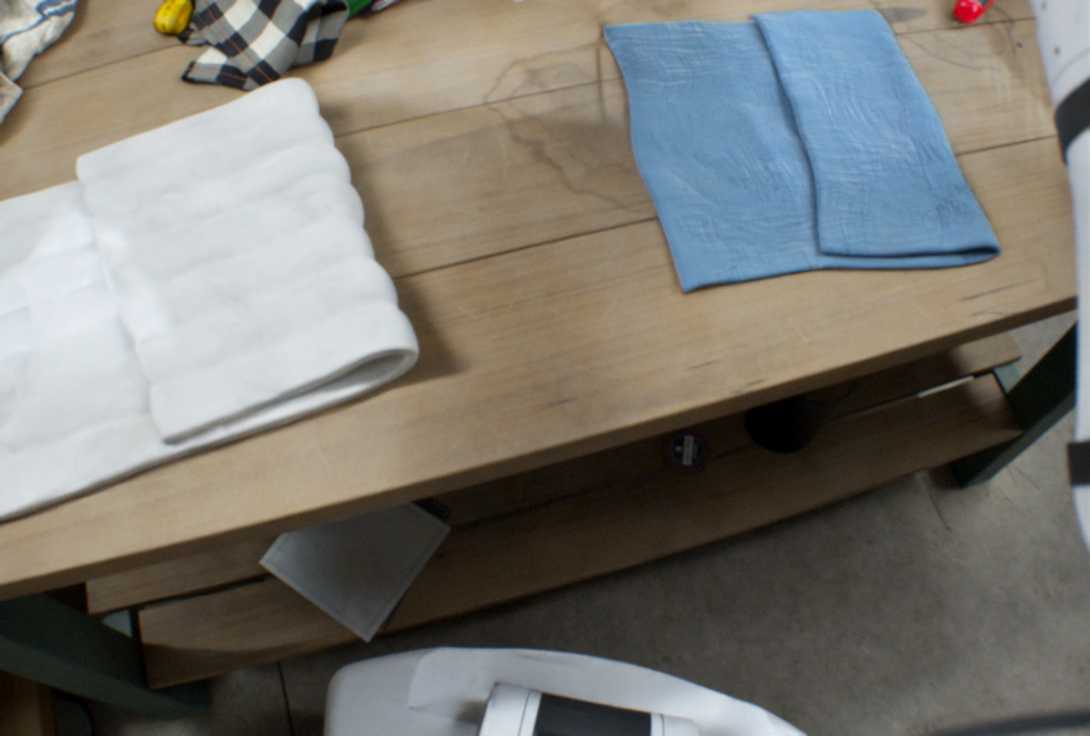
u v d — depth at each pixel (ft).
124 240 1.860
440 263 1.916
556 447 1.714
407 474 1.670
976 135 2.153
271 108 2.020
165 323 1.753
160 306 1.763
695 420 1.813
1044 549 4.249
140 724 3.769
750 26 2.310
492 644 4.026
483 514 3.552
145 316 1.752
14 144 2.112
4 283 1.836
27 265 1.866
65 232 1.908
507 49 2.267
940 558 4.236
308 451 1.690
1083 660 3.943
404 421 1.726
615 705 2.907
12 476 1.602
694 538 3.509
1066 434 4.587
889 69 2.210
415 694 2.751
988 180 2.074
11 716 3.239
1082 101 0.945
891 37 2.269
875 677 3.941
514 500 3.584
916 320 1.859
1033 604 4.102
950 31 2.368
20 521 1.596
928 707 3.859
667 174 2.022
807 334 1.837
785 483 3.630
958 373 3.902
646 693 2.926
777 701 3.893
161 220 1.881
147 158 1.979
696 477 3.642
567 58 2.251
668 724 2.534
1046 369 3.516
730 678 3.950
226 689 3.877
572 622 4.084
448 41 2.283
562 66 2.235
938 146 2.058
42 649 2.432
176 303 1.768
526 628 4.067
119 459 1.630
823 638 4.042
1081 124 0.953
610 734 2.460
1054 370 3.463
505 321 1.843
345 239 1.811
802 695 3.905
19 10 2.314
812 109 2.118
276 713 3.832
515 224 1.971
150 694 3.217
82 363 1.738
